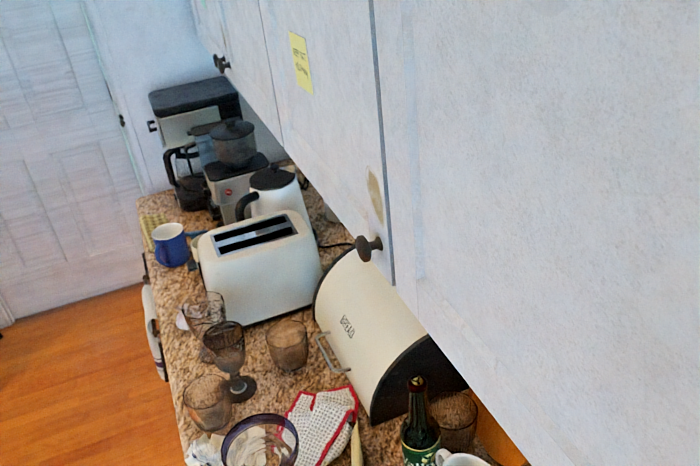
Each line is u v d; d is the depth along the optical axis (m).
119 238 3.028
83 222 2.928
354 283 1.252
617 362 0.365
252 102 1.260
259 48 1.043
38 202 2.807
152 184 2.006
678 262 0.297
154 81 1.855
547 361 0.442
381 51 0.551
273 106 1.071
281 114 1.027
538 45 0.350
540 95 0.362
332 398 1.146
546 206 0.388
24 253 2.888
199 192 1.884
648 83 0.283
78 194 2.851
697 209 0.277
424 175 0.555
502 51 0.385
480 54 0.410
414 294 0.653
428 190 0.556
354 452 1.007
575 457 0.437
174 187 1.940
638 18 0.278
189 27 1.819
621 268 0.338
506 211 0.437
